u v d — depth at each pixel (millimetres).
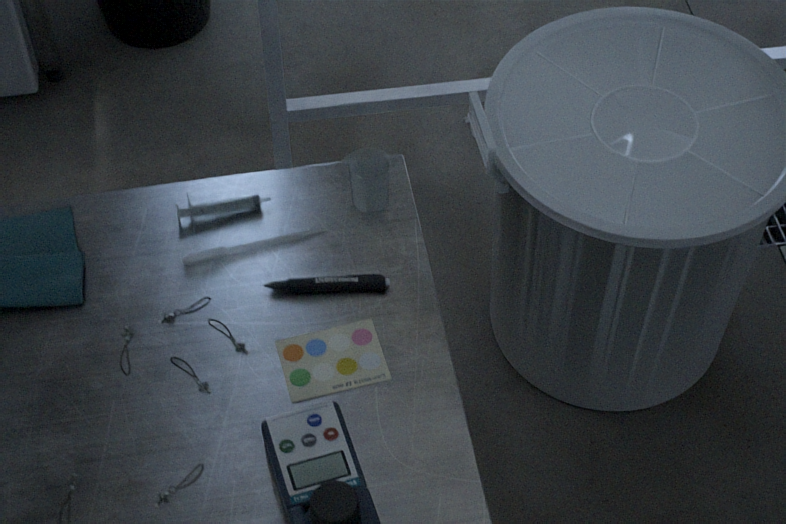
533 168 1899
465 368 2278
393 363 1331
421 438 1279
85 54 2754
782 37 2778
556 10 2832
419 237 1430
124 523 1225
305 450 1234
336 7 2840
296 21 2813
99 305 1376
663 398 2210
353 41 2775
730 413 2222
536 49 2041
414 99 2379
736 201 1860
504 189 1959
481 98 2402
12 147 2595
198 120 2638
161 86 2696
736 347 2303
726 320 2146
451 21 2812
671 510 2113
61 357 1337
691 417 2217
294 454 1232
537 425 2209
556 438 2194
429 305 1375
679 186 1880
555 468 2160
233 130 2621
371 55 2749
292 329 1357
